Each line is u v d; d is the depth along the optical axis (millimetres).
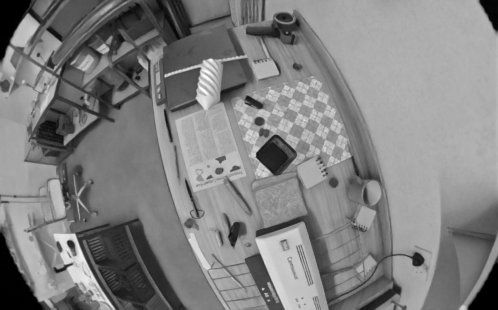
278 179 473
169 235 1250
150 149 1370
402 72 257
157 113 517
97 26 491
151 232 1250
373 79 368
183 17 994
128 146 1377
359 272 401
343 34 395
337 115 505
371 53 329
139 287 816
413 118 272
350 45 393
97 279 455
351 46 391
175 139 502
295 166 472
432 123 215
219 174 484
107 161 1355
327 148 489
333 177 466
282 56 544
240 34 564
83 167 1345
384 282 362
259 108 493
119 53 858
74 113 1129
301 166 460
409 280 267
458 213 138
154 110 519
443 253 155
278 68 536
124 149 1373
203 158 492
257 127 500
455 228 138
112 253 885
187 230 458
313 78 525
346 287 411
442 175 202
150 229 1255
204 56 498
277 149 483
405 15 162
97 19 462
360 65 395
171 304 1104
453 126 156
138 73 1373
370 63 351
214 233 457
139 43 861
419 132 263
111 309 383
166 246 1231
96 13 419
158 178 1330
